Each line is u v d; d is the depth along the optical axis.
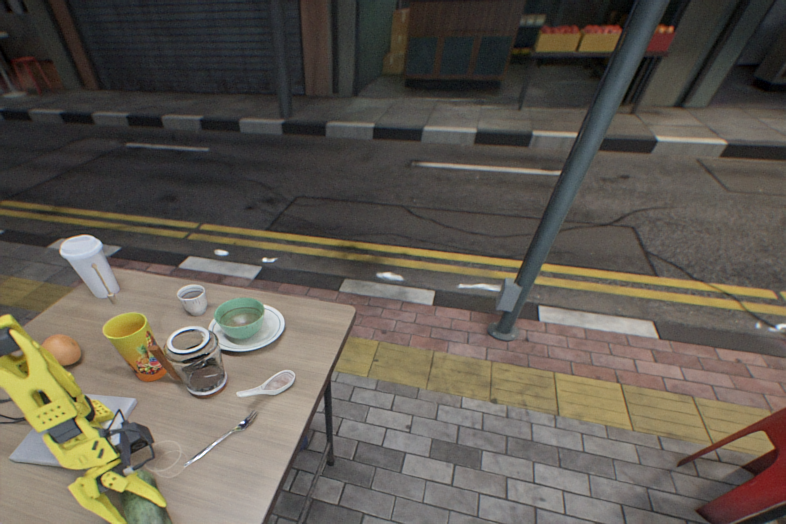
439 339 1.942
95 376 0.758
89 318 0.892
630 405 1.611
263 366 0.762
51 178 3.775
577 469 1.413
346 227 2.827
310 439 1.546
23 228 2.997
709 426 1.522
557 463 1.432
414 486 1.386
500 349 1.876
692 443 1.472
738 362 1.763
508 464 1.436
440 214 2.927
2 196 3.484
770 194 2.982
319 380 0.731
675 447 1.463
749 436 1.484
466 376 1.757
